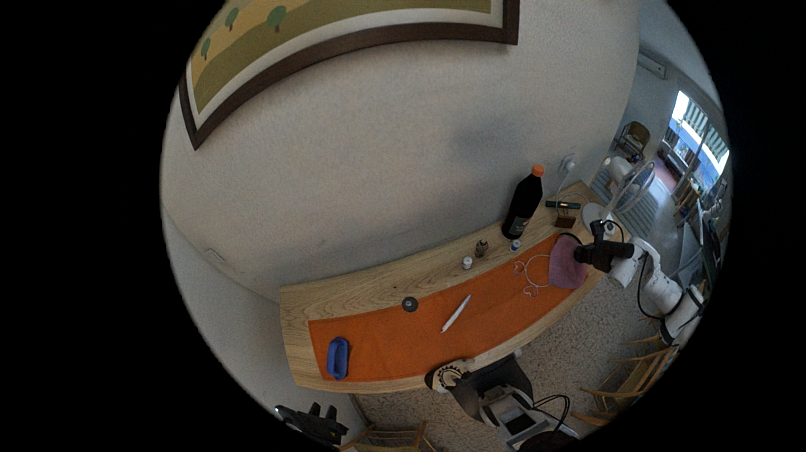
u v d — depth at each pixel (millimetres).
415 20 170
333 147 256
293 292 437
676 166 1820
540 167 421
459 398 516
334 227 372
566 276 479
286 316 356
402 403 532
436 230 547
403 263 568
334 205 332
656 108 1500
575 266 468
